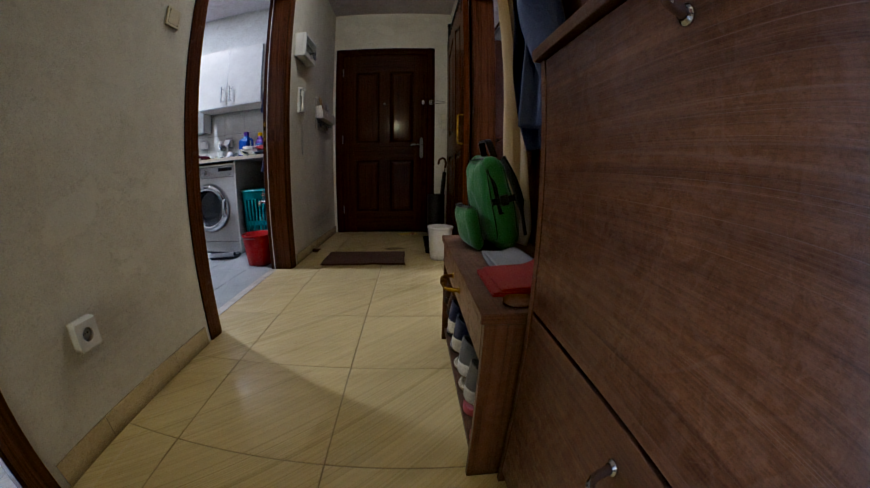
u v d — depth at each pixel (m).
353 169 3.569
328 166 3.347
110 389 0.626
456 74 2.477
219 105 2.646
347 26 3.150
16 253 0.355
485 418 0.610
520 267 0.746
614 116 0.271
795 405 0.082
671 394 0.191
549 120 0.429
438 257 2.544
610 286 0.295
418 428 0.829
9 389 0.280
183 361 1.006
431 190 3.661
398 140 3.511
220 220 2.625
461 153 2.354
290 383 1.003
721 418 0.136
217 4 2.336
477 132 2.234
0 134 0.268
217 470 0.601
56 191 0.473
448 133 3.143
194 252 1.132
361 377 1.066
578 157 0.355
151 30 0.695
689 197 0.185
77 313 0.547
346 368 1.115
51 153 0.438
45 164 0.425
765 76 0.099
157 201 0.901
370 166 3.568
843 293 0.064
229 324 1.391
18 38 0.226
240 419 0.800
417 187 3.641
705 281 0.170
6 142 0.291
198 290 1.162
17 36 0.220
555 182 0.425
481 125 2.221
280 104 2.000
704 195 0.169
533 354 0.503
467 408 0.799
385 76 3.312
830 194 0.071
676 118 0.187
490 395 0.594
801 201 0.091
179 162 1.008
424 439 0.787
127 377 0.708
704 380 0.160
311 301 1.719
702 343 0.168
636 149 0.244
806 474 0.057
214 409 0.821
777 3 0.068
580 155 0.350
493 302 0.597
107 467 0.480
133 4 0.568
